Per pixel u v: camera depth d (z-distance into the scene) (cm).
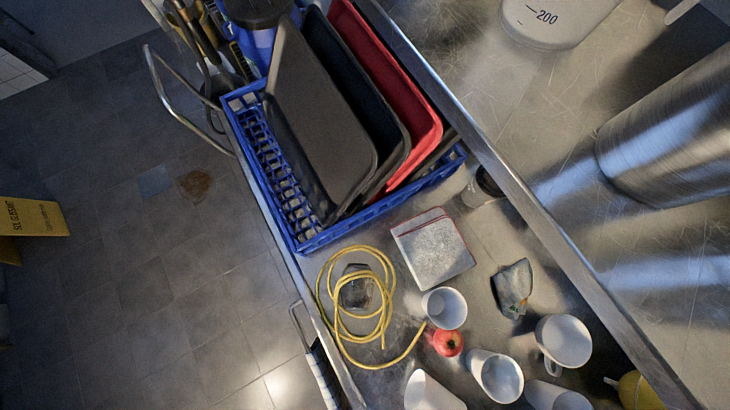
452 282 65.5
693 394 16.6
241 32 127.2
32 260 154.5
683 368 17.0
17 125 184.2
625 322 18.4
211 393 132.9
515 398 48.3
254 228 159.1
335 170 60.1
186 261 153.5
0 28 166.4
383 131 53.3
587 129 22.7
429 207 71.5
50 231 150.5
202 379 134.9
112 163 173.7
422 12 27.1
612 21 26.6
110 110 186.8
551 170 21.5
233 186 167.6
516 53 25.3
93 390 133.6
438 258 66.4
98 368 136.7
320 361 64.7
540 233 22.0
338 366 59.1
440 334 57.6
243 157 75.5
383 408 57.6
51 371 136.4
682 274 18.9
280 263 152.5
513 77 24.5
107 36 209.1
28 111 187.7
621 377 54.5
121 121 183.8
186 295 147.6
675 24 26.4
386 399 58.1
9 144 179.4
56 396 132.8
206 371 136.0
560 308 63.3
